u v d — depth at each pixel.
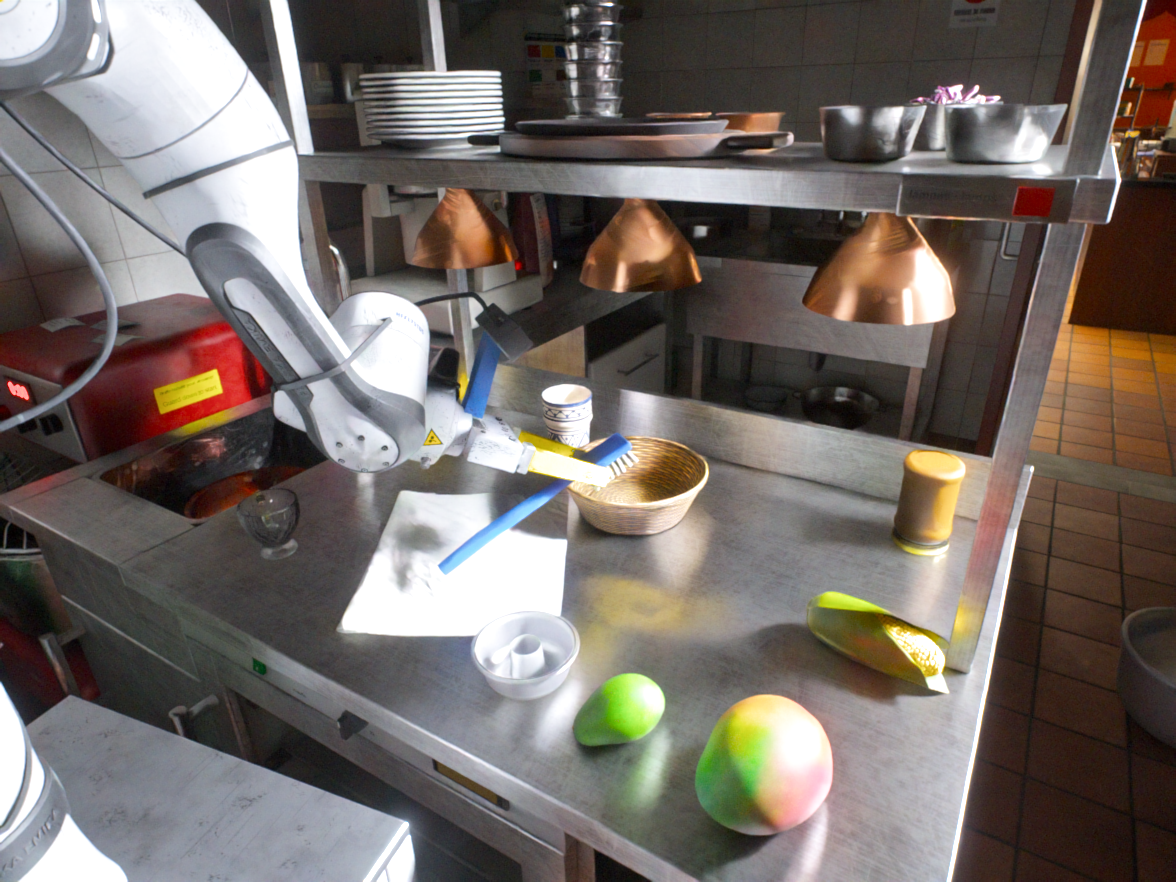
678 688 0.739
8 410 1.439
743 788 0.556
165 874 0.603
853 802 0.616
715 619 0.833
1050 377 3.966
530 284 1.995
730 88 3.036
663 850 0.581
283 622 0.846
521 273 2.016
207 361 1.468
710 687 0.739
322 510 1.075
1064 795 1.643
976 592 0.709
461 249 1.000
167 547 0.995
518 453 0.808
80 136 1.596
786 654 0.779
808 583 0.890
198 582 0.920
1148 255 4.475
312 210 1.007
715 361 3.463
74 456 1.355
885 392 3.177
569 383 1.298
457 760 0.684
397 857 0.633
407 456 0.662
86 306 1.676
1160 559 2.441
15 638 1.540
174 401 1.427
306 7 1.978
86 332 1.445
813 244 2.932
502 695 0.735
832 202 0.626
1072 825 1.576
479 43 2.549
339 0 2.057
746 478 1.134
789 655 0.778
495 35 2.607
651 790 0.631
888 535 0.981
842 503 1.059
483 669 0.710
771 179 0.645
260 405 1.452
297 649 0.804
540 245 2.145
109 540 1.014
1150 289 4.533
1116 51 0.507
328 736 0.887
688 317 2.800
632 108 3.291
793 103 2.931
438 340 1.813
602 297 2.275
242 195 0.508
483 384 0.802
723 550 0.958
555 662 0.775
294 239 0.544
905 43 2.657
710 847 0.583
